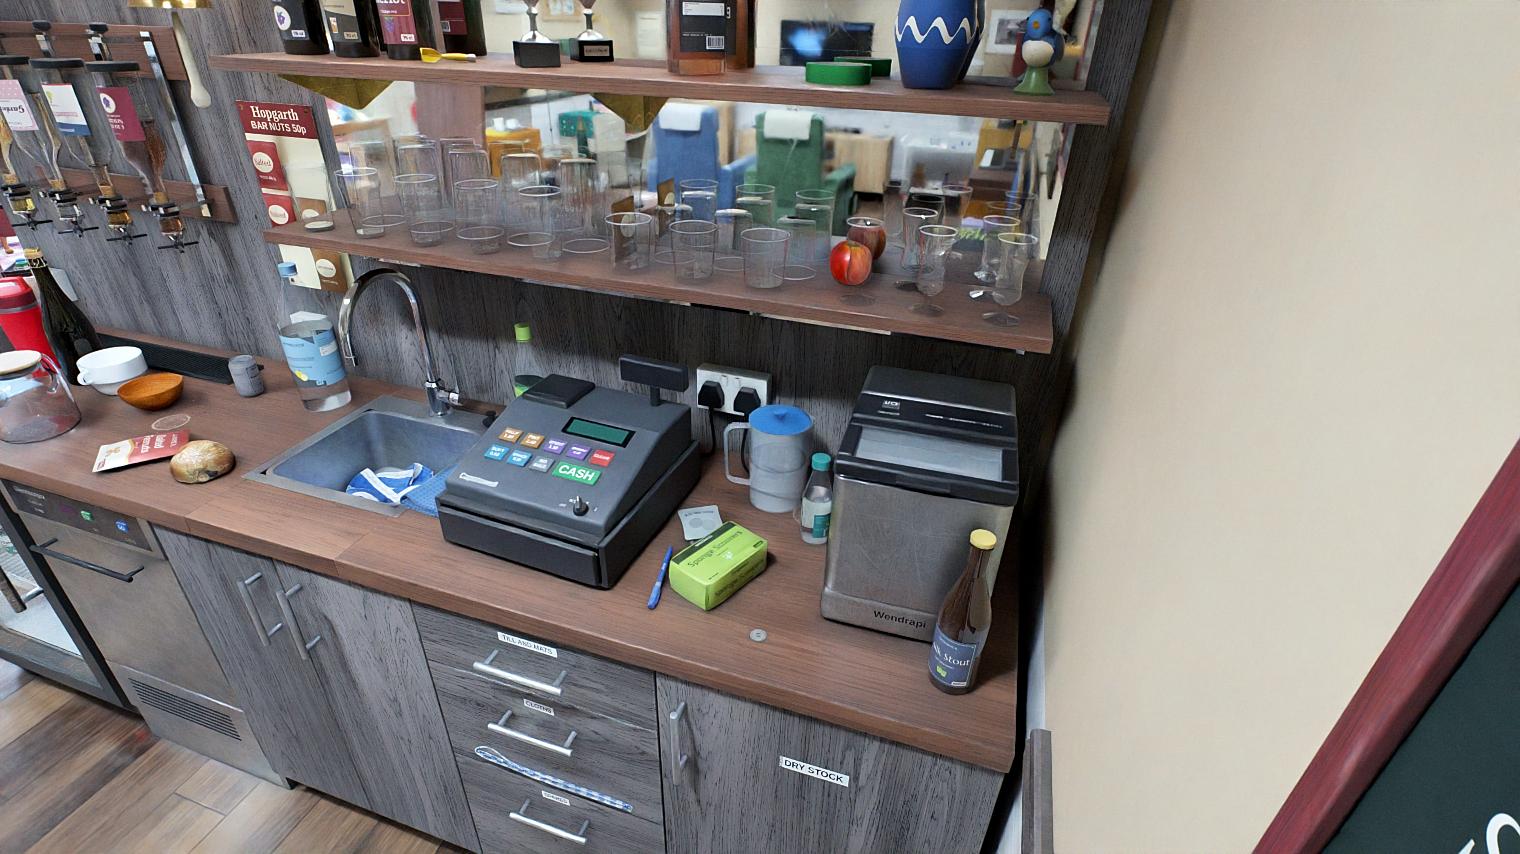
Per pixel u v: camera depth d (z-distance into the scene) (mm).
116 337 1946
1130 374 807
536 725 1270
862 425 1047
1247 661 392
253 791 1814
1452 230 286
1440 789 222
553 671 1177
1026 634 1210
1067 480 1095
